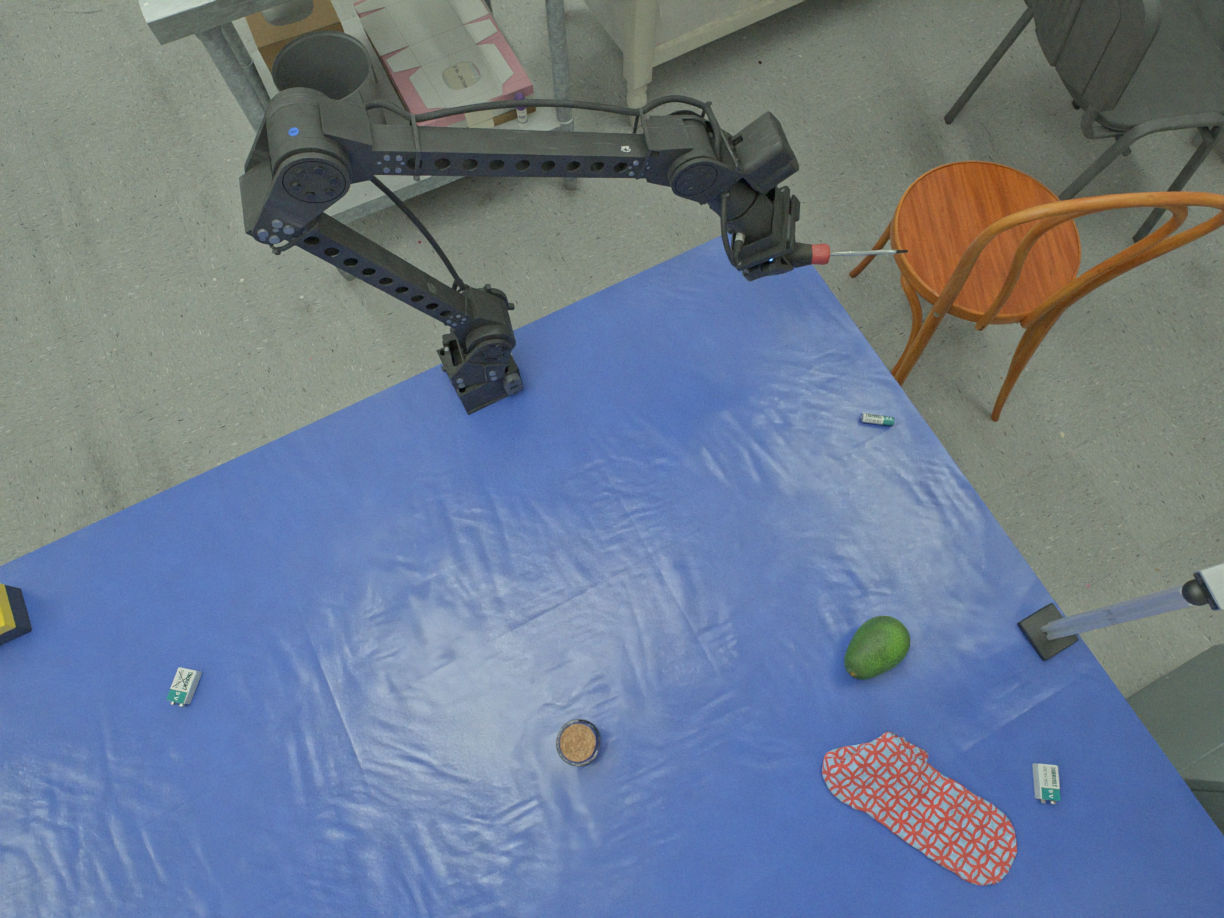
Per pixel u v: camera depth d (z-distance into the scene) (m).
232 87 1.512
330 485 1.166
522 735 1.050
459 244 2.205
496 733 1.050
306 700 1.061
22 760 1.030
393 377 2.061
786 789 1.032
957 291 1.538
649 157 0.830
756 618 1.108
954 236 1.694
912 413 1.220
